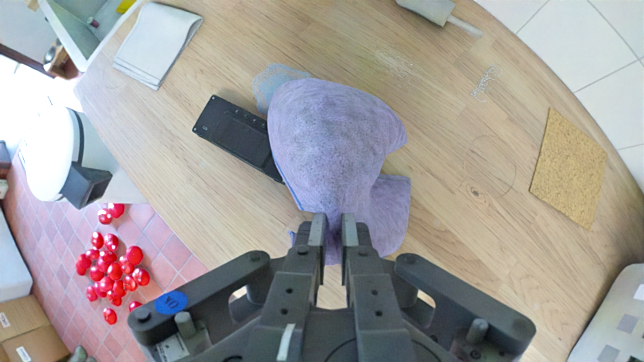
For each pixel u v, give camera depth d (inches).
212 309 3.24
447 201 13.97
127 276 49.19
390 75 14.63
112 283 49.74
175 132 15.18
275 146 9.21
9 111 59.39
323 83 9.44
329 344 2.58
